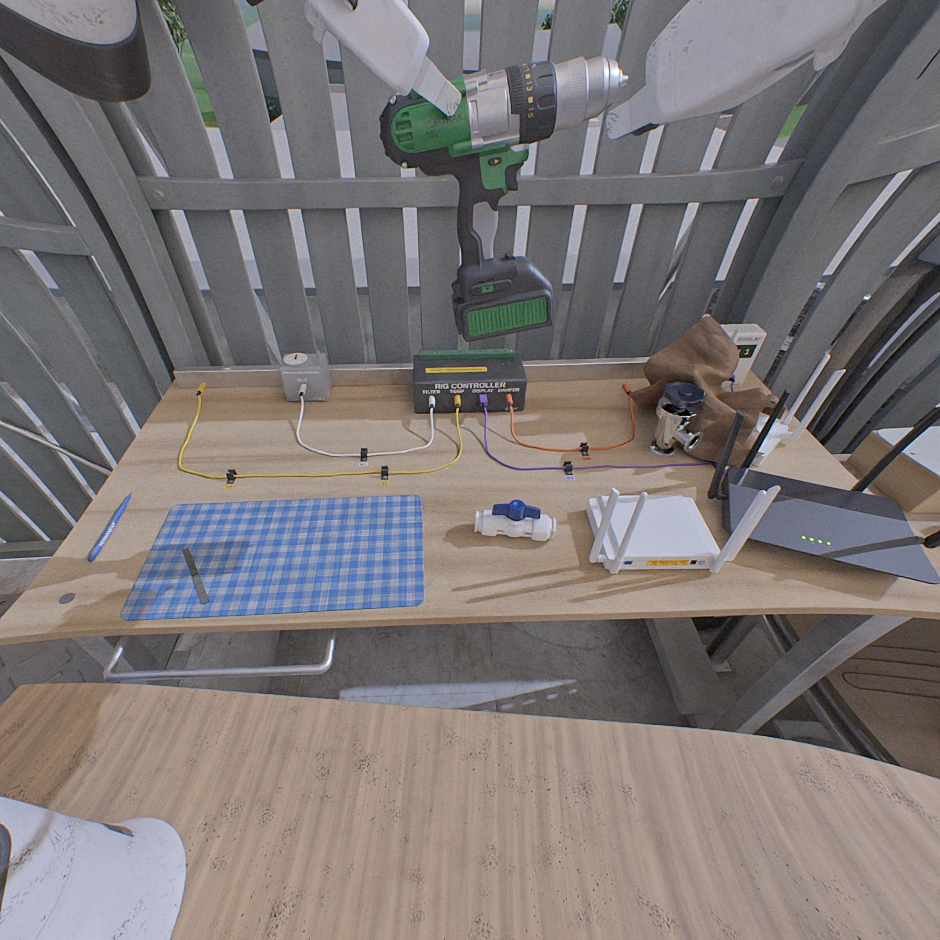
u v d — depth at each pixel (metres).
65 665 1.430
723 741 0.528
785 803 0.494
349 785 0.498
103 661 0.755
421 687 1.380
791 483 0.781
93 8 0.329
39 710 0.561
